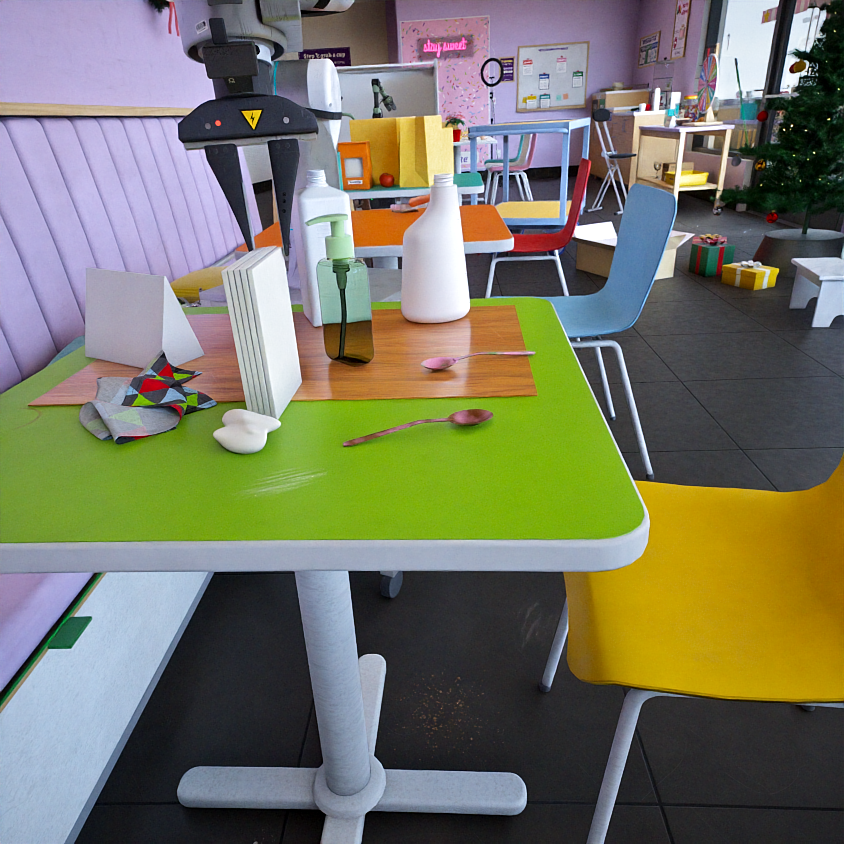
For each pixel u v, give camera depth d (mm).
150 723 1267
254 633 1470
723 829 1036
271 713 1271
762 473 1988
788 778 1107
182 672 1378
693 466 2044
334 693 957
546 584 1571
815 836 1023
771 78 5992
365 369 789
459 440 610
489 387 718
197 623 1510
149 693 1321
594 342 1852
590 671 734
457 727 1220
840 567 891
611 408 2346
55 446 642
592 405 667
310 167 1310
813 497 1005
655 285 4084
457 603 1525
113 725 1109
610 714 1231
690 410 2414
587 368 2854
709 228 5750
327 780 1055
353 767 1026
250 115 646
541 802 1084
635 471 2033
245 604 1560
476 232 1666
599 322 1950
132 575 1180
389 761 1164
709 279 4144
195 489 552
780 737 1176
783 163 3978
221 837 1061
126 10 2514
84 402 736
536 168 10627
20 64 1884
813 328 3178
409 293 929
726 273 4003
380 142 2886
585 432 612
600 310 2053
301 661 1387
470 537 469
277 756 1186
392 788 1075
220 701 1304
